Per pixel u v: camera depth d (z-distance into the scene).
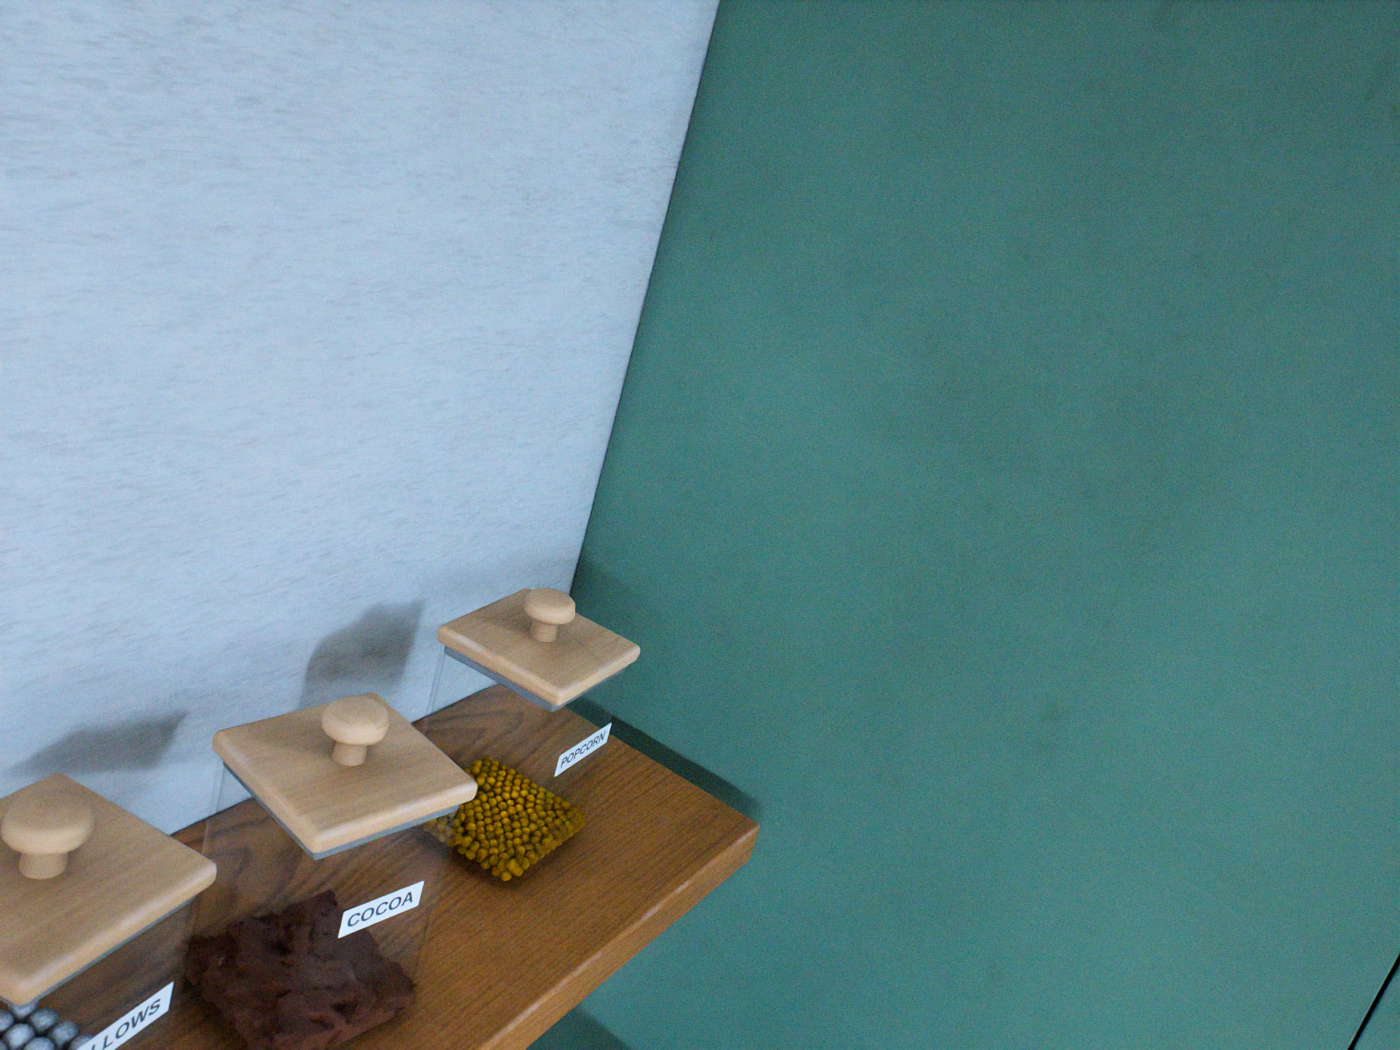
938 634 0.883
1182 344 0.773
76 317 0.585
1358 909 0.785
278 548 0.746
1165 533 0.797
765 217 0.891
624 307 0.936
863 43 0.836
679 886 0.840
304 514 0.752
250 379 0.678
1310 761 0.782
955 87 0.811
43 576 0.627
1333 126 0.718
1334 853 0.785
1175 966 0.845
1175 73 0.750
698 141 0.907
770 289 0.899
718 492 0.950
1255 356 0.755
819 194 0.868
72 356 0.591
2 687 0.636
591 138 0.828
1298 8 0.717
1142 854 0.842
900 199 0.841
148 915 0.525
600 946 0.773
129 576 0.668
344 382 0.734
